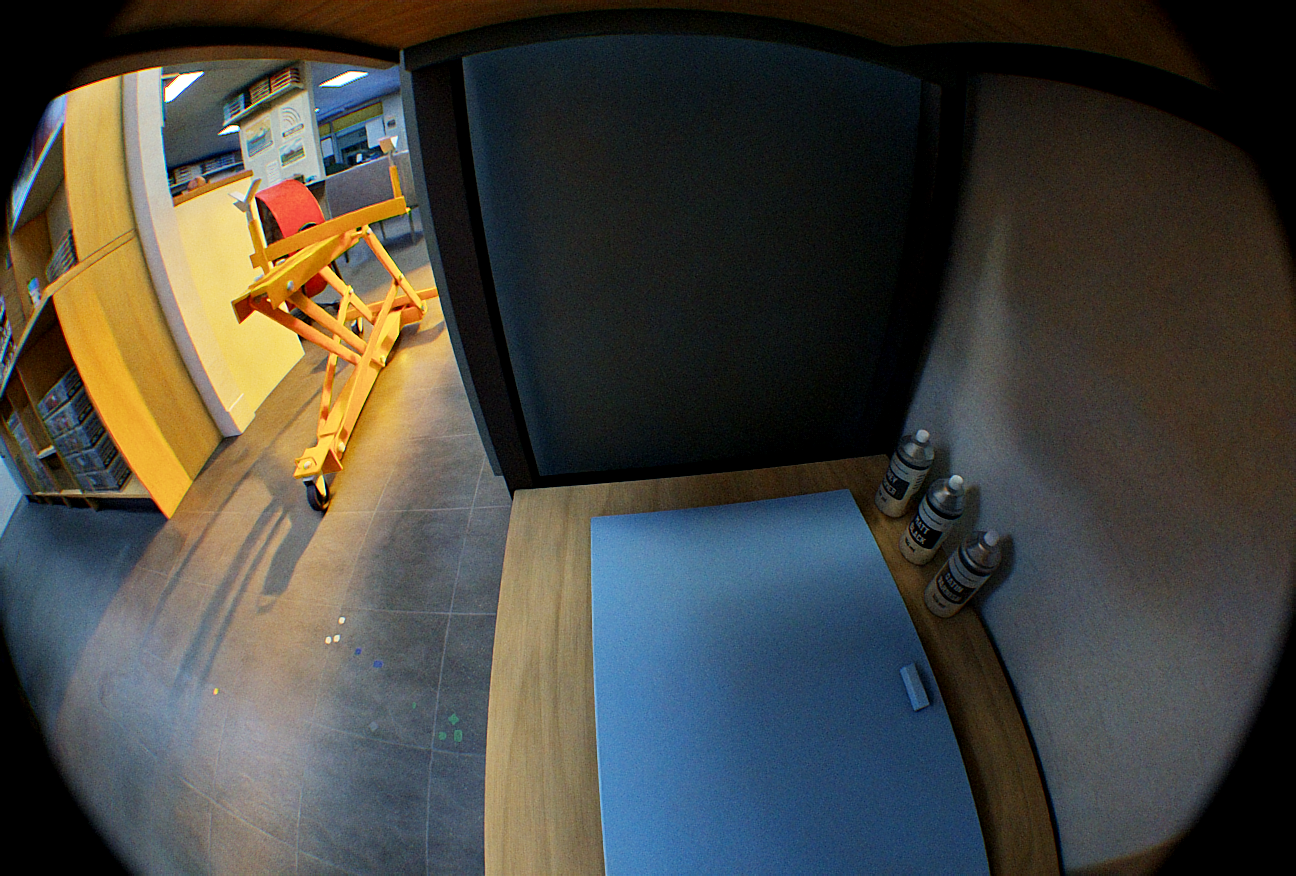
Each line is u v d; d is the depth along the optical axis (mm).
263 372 1147
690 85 370
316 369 1281
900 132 396
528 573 483
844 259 516
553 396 622
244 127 2560
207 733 333
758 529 496
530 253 486
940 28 150
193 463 836
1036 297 296
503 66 335
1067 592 263
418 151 384
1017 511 351
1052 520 296
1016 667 316
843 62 342
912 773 254
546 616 440
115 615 417
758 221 481
